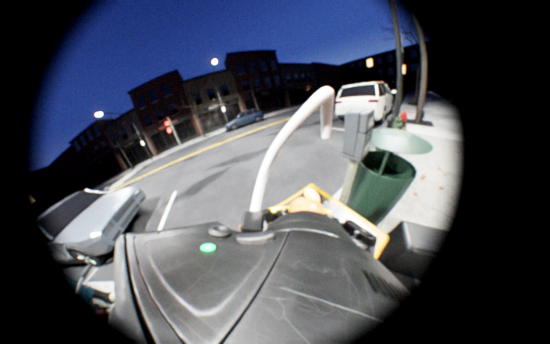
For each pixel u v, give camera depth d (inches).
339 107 130.50
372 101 81.93
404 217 19.27
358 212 28.71
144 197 80.83
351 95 108.25
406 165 17.27
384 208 19.68
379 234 7.25
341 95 123.66
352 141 16.44
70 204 33.31
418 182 23.64
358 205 28.52
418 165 29.25
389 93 92.14
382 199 19.70
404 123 45.34
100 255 26.37
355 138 15.65
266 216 5.24
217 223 2.06
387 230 20.75
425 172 23.43
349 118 15.48
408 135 13.42
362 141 14.36
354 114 14.23
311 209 5.38
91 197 52.82
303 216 2.19
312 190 17.60
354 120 14.65
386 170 25.84
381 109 79.83
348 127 16.35
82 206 40.65
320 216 2.14
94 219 34.48
